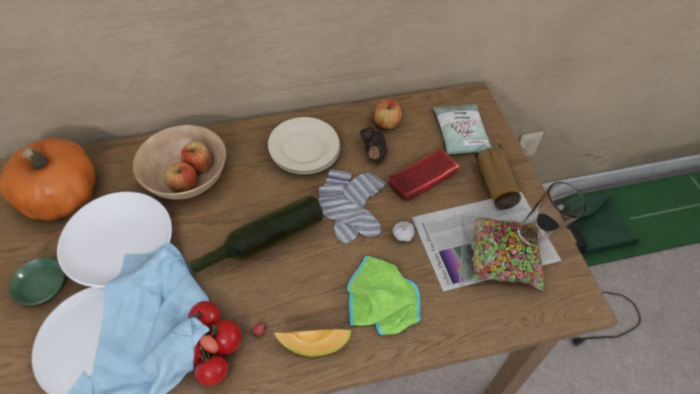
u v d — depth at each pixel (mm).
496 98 1783
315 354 1131
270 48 1431
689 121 2143
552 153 2106
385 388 1845
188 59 1401
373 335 1168
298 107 1620
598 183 2339
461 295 1225
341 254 1287
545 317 1193
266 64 1469
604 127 2047
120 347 1134
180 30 1330
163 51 1366
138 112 1500
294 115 1560
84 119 1477
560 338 1181
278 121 1546
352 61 1527
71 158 1297
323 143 1474
